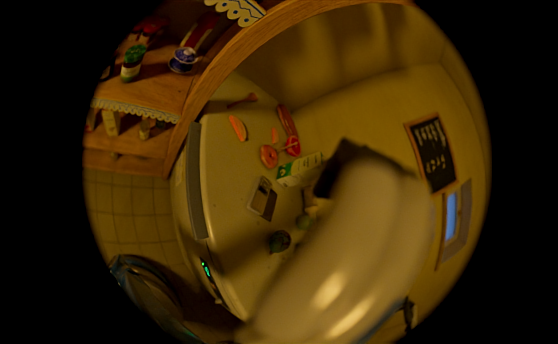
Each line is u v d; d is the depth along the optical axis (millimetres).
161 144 393
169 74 201
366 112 700
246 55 165
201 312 359
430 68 311
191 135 259
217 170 294
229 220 277
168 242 530
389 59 462
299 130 969
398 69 523
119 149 178
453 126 277
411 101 503
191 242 337
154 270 270
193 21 156
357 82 729
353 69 614
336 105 819
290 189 573
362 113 715
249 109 484
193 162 251
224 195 290
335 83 751
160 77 174
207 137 290
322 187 116
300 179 478
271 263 330
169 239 548
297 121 986
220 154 315
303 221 500
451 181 301
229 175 323
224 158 324
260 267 290
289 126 690
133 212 358
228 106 374
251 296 215
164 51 157
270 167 469
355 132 740
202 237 211
